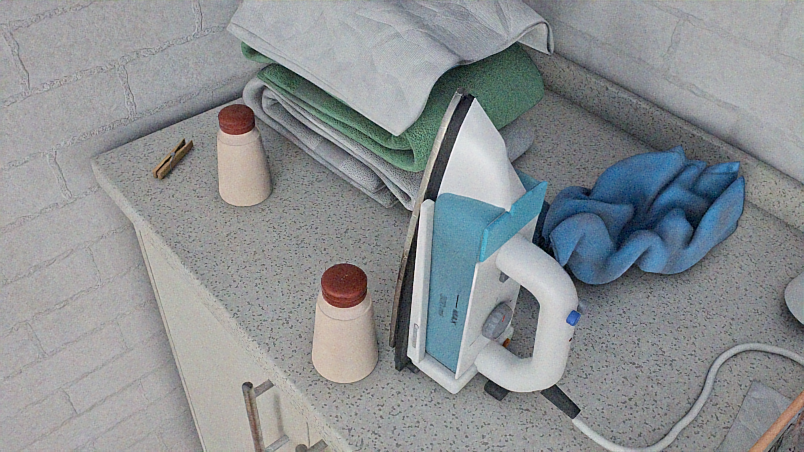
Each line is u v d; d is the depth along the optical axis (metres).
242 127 0.718
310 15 0.742
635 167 0.732
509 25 0.725
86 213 0.906
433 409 0.600
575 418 0.574
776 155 0.798
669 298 0.710
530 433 0.587
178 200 0.780
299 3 0.752
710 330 0.681
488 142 0.477
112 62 0.814
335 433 0.579
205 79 0.922
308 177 0.822
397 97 0.679
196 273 0.701
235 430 1.033
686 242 0.704
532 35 0.780
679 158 0.739
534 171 0.854
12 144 0.781
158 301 1.035
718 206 0.697
